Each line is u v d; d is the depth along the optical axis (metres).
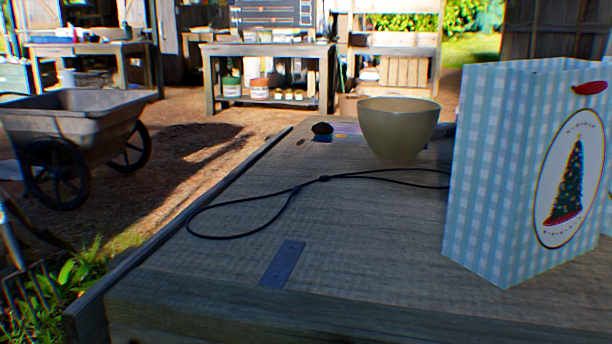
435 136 1.168
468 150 0.562
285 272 0.580
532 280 0.562
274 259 0.610
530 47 4.251
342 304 0.513
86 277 2.210
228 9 9.638
